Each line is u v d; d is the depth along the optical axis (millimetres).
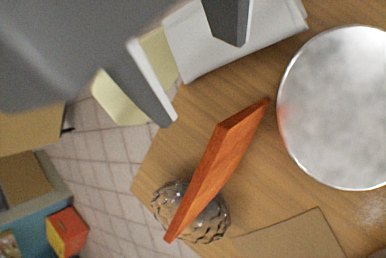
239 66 342
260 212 349
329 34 201
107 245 2105
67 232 2016
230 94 356
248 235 364
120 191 1749
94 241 2283
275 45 307
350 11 240
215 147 154
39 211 1898
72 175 2230
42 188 2104
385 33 161
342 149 198
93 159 1905
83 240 2294
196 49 340
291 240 320
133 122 647
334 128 203
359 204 256
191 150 410
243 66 338
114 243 2001
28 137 1500
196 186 167
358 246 253
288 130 236
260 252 354
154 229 1594
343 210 270
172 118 92
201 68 338
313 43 213
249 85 337
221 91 364
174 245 1504
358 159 186
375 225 238
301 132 227
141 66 56
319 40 208
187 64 359
